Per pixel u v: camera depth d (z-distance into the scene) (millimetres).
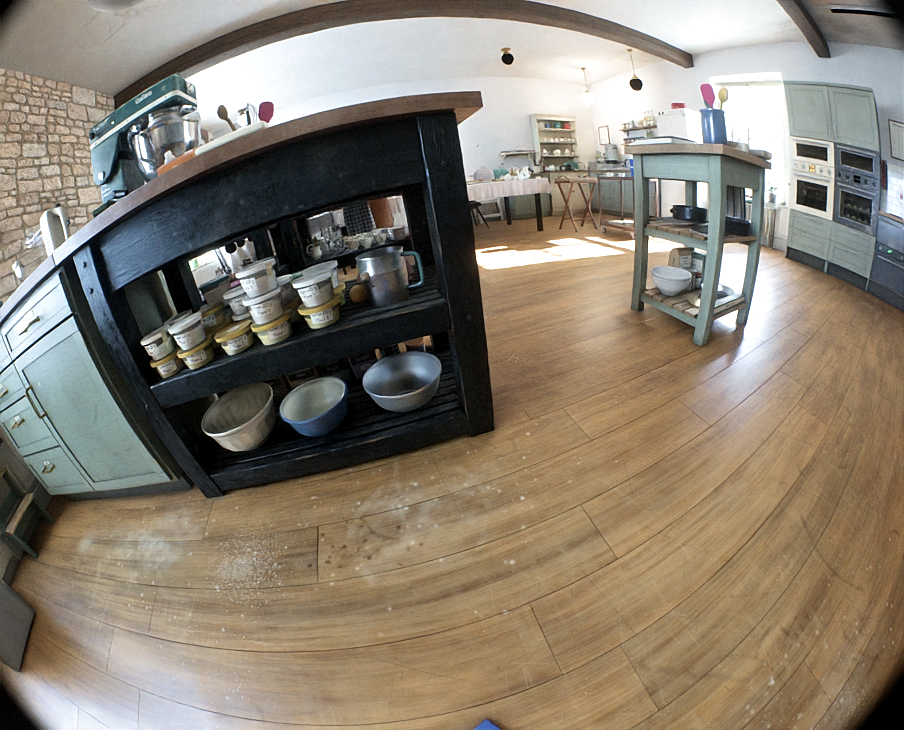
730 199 1145
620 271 2217
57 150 762
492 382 1237
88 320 513
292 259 1743
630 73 3722
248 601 526
